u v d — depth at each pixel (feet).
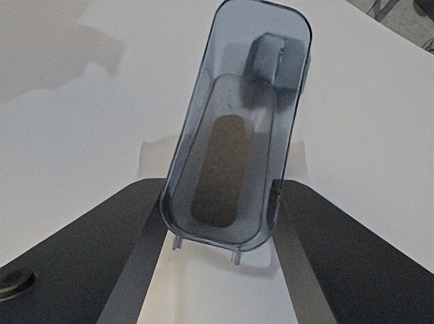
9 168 0.583
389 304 0.177
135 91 0.661
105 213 0.260
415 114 0.722
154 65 0.686
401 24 4.701
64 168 0.593
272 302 0.561
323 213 0.268
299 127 0.682
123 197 0.288
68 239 0.226
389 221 0.636
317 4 0.789
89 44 0.681
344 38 0.768
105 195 0.585
